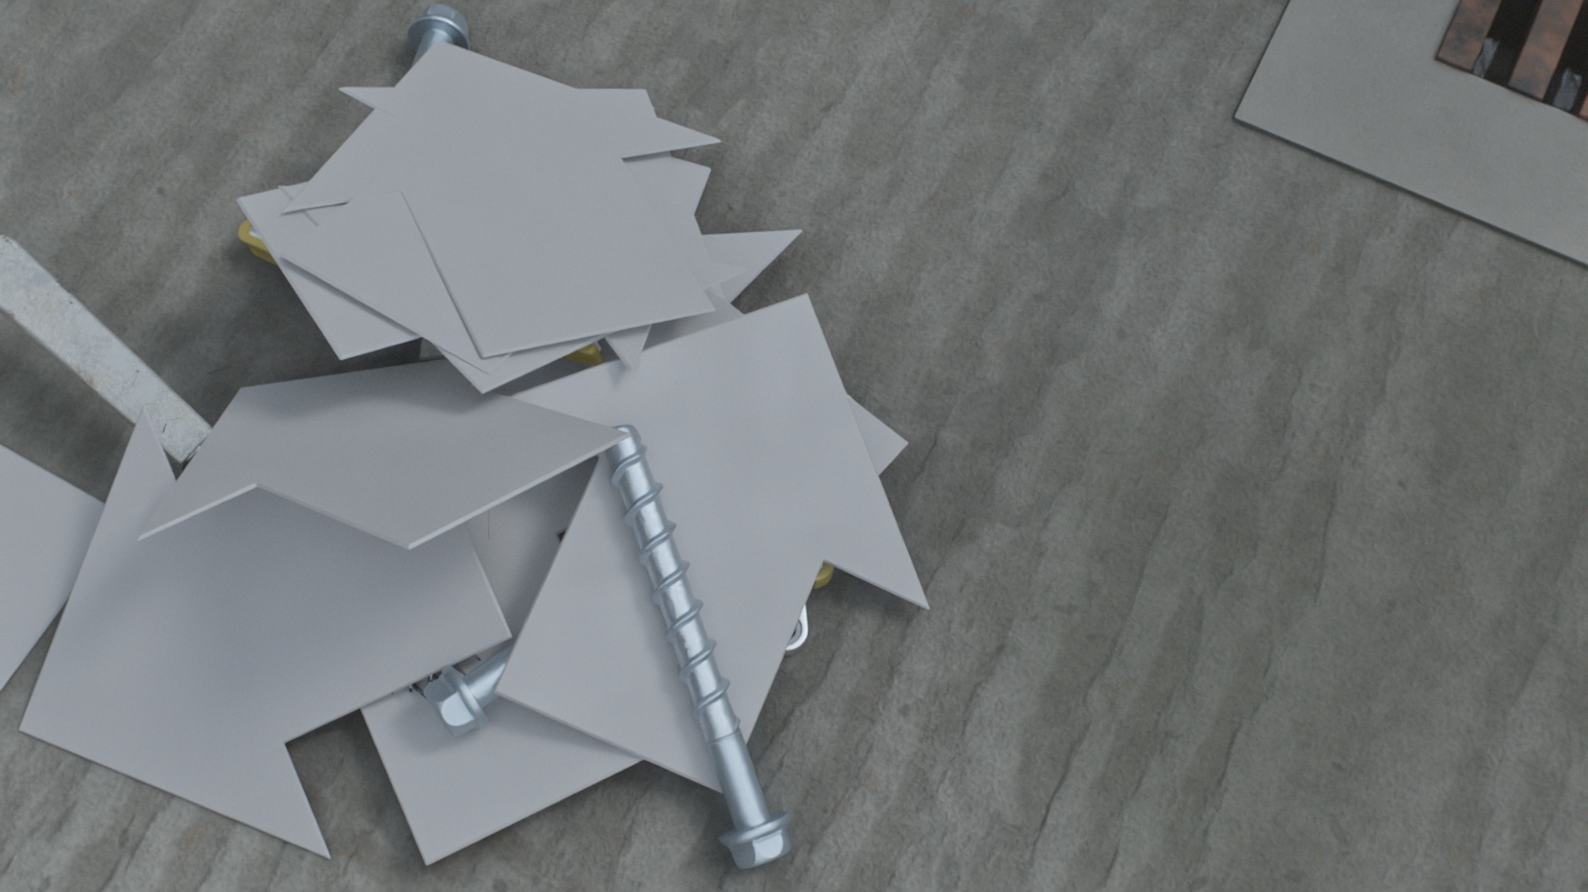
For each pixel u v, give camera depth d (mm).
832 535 536
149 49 620
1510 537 557
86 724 527
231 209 596
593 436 484
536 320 519
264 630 523
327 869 516
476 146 567
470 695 503
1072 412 571
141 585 529
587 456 474
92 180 600
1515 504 561
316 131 608
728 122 611
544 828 521
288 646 522
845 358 578
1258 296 587
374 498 469
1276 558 554
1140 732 533
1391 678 540
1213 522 558
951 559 553
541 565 538
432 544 520
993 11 628
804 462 537
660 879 516
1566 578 552
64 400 570
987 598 548
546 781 514
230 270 588
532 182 560
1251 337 582
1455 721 535
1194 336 582
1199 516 559
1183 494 561
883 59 621
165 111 610
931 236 595
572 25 625
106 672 528
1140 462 565
